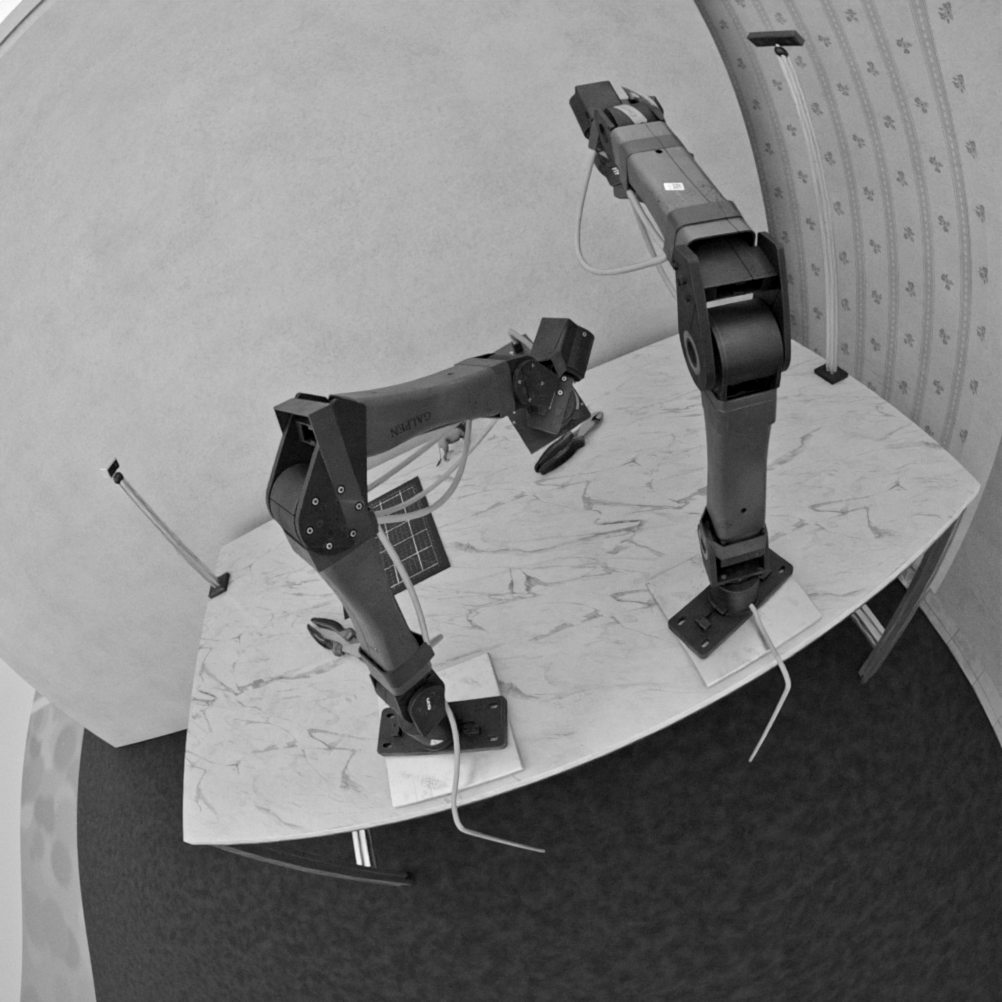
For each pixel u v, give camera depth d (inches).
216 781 25.24
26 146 13.19
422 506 38.28
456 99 28.50
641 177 12.41
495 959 33.22
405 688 19.03
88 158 19.56
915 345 33.16
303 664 30.74
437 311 40.37
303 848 49.33
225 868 47.90
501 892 39.86
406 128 29.38
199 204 28.10
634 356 43.58
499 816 47.12
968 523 32.41
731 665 20.45
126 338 32.55
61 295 26.81
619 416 37.80
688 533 27.49
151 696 62.82
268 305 35.76
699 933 28.78
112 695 60.73
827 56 17.42
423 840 47.17
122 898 41.15
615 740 20.53
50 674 54.07
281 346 38.37
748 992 19.36
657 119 12.57
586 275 41.28
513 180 34.28
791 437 29.41
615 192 20.74
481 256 38.12
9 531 37.47
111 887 42.95
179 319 33.63
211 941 36.53
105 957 25.95
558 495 33.87
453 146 31.31
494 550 32.31
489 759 21.57
